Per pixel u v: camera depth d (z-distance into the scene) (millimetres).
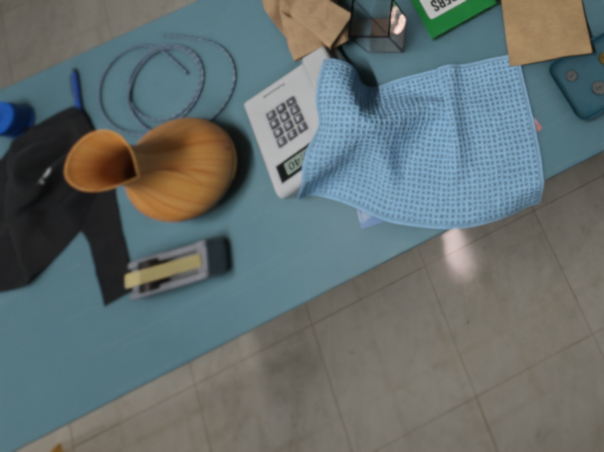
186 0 1973
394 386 1537
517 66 880
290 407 1538
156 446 1530
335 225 825
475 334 1565
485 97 864
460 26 914
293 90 866
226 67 919
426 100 857
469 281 1611
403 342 1571
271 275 809
